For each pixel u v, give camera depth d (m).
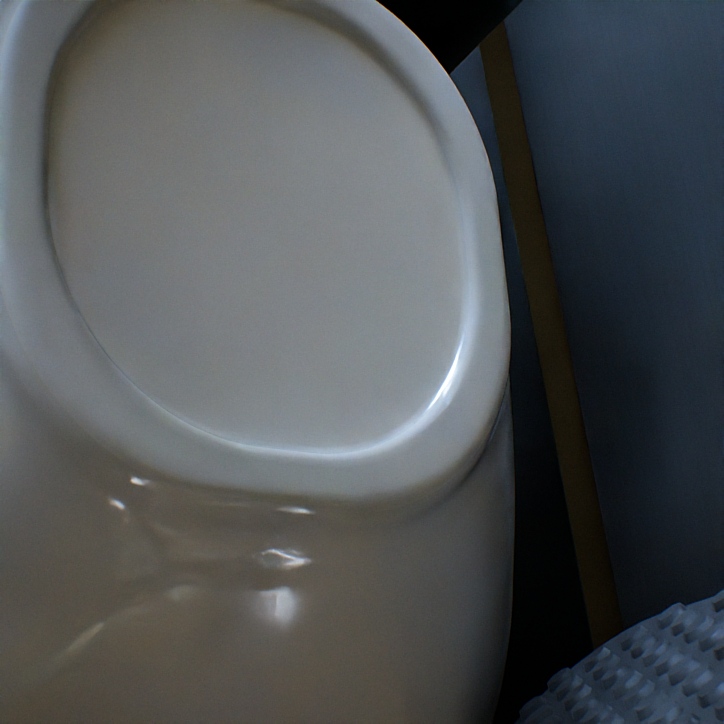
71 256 0.091
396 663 0.108
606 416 0.267
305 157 0.105
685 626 0.116
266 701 0.103
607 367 0.267
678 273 0.251
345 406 0.099
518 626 0.279
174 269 0.095
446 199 0.111
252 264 0.099
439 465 0.100
